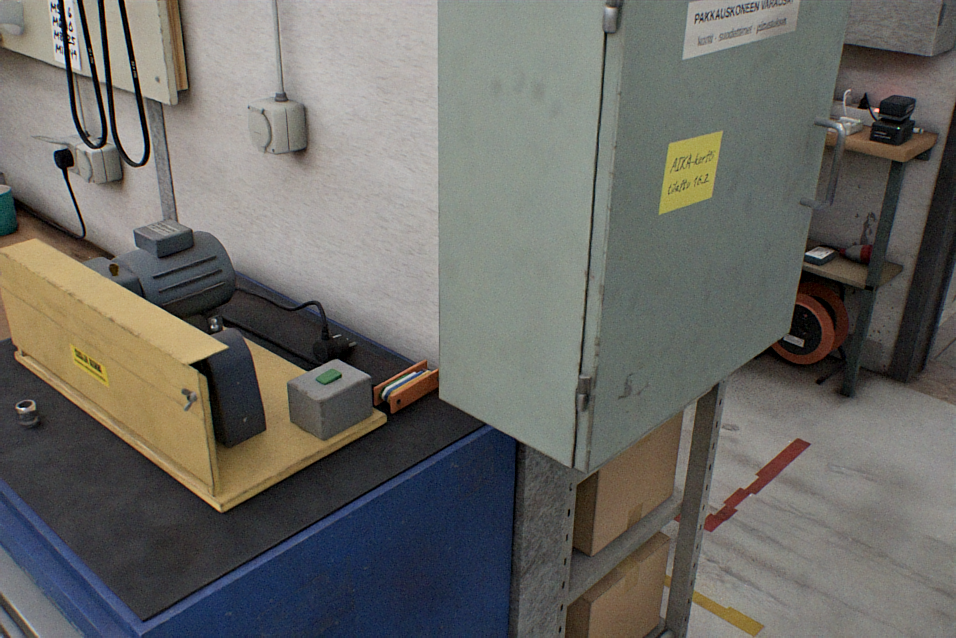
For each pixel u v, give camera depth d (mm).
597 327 910
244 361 1162
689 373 1088
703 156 945
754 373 3376
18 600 1051
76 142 1892
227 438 1164
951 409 3180
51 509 1082
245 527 1060
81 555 1014
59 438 1208
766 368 3409
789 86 1035
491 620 1419
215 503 1082
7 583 1075
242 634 1028
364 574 1152
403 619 1246
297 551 1049
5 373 1350
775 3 950
